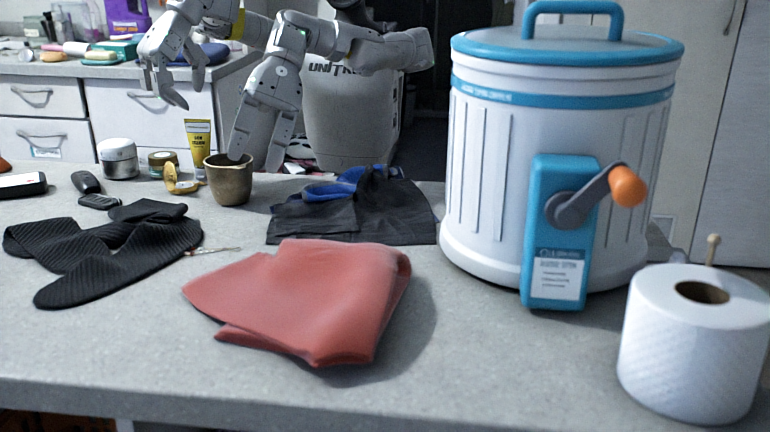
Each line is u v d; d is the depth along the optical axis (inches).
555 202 25.08
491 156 28.00
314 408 22.20
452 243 31.61
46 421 35.58
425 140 181.03
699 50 96.39
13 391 23.84
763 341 20.45
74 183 41.31
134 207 38.27
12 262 32.19
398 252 29.92
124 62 87.14
